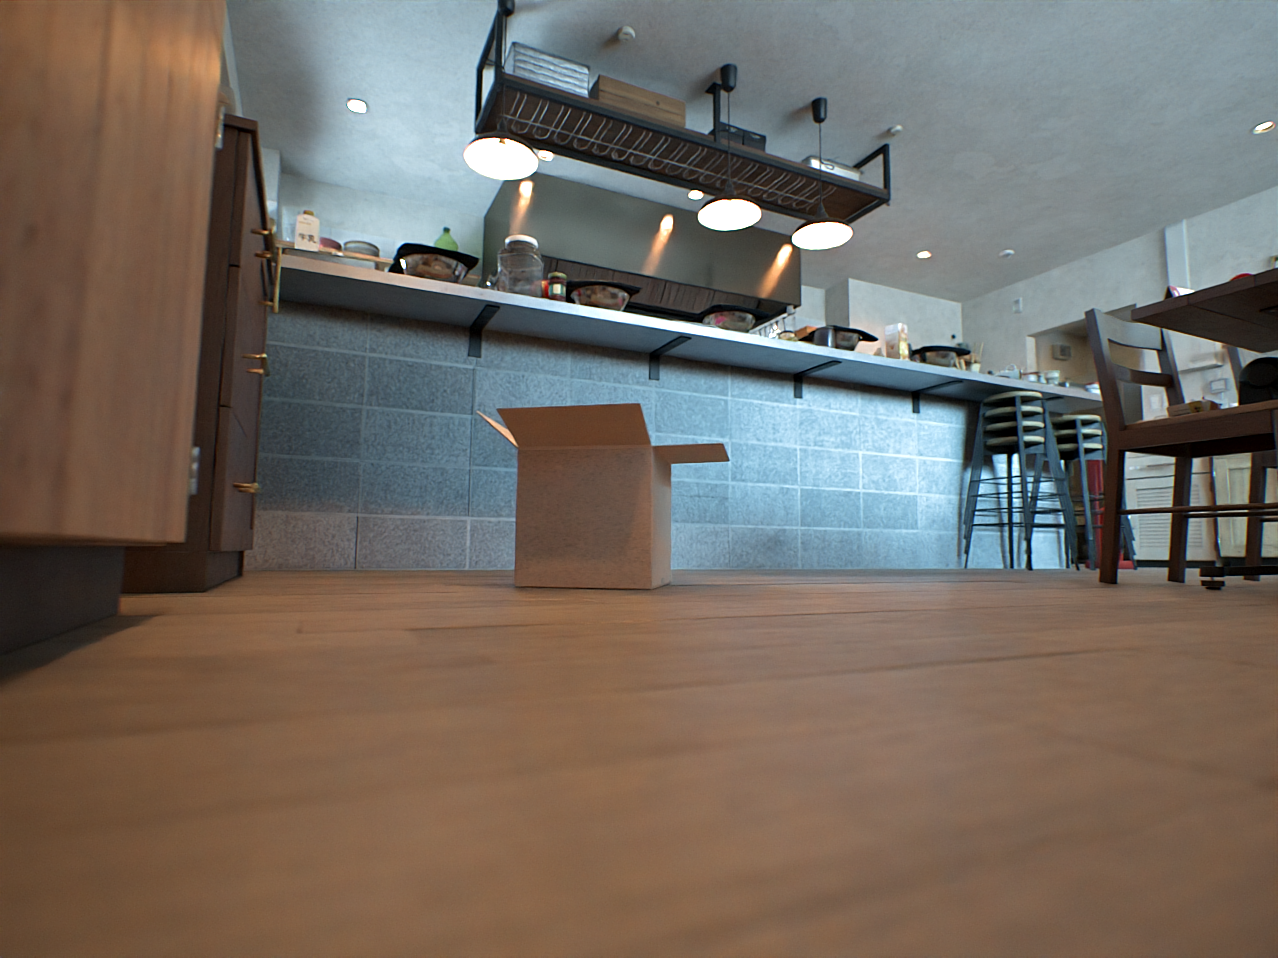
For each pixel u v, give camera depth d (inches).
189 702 14.00
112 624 27.78
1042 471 165.23
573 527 58.05
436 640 24.21
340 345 100.32
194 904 6.11
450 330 107.36
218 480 48.72
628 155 145.75
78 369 17.11
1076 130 156.33
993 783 9.56
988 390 147.34
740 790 9.18
